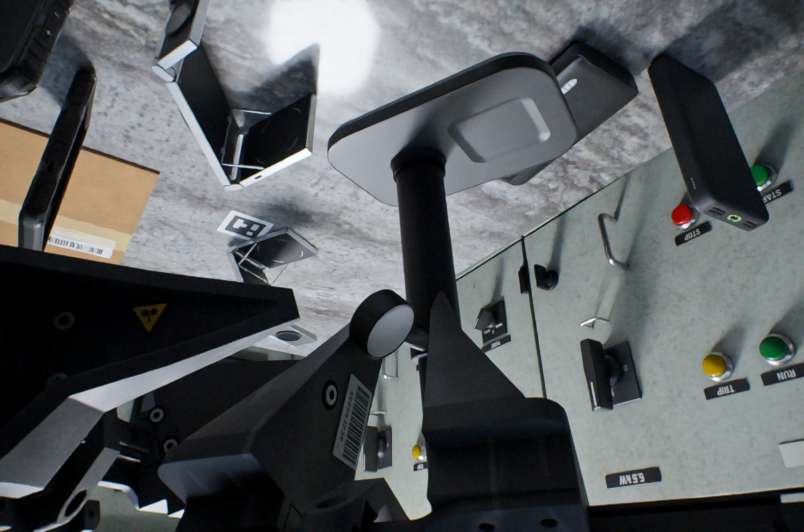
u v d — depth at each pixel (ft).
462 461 0.353
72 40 1.351
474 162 0.758
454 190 0.827
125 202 1.929
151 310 0.507
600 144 1.736
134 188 1.859
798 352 1.629
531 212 2.067
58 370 0.469
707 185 1.207
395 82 1.493
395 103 0.651
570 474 0.322
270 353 5.085
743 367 1.748
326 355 0.516
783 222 1.760
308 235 2.175
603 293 2.292
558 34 1.368
